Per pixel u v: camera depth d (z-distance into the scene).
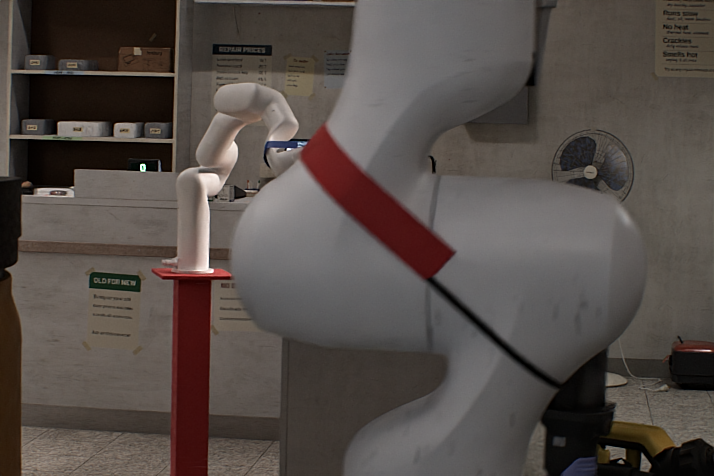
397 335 1.159
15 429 3.872
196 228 5.735
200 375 5.772
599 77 9.313
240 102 5.512
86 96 9.599
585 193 1.158
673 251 9.334
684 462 3.659
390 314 1.148
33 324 7.541
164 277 5.660
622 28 9.282
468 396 1.139
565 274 1.127
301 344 4.951
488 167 9.407
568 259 1.128
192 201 5.725
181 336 5.748
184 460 5.781
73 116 9.614
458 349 1.147
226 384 7.469
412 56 1.129
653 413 8.320
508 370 1.136
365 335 1.163
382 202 1.135
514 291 1.129
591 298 1.131
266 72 9.493
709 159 9.280
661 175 9.313
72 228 7.494
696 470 3.646
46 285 7.523
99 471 6.754
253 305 1.170
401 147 1.137
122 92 9.577
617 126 9.320
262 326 1.185
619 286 1.134
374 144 1.136
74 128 9.316
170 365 7.489
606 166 9.051
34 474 6.654
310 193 1.154
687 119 9.278
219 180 5.824
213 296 7.449
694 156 9.288
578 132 9.079
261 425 7.463
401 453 1.149
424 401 1.182
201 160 5.714
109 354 7.514
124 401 7.521
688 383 9.208
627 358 9.387
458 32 1.124
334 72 9.458
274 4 9.256
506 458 1.160
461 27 1.124
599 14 9.290
